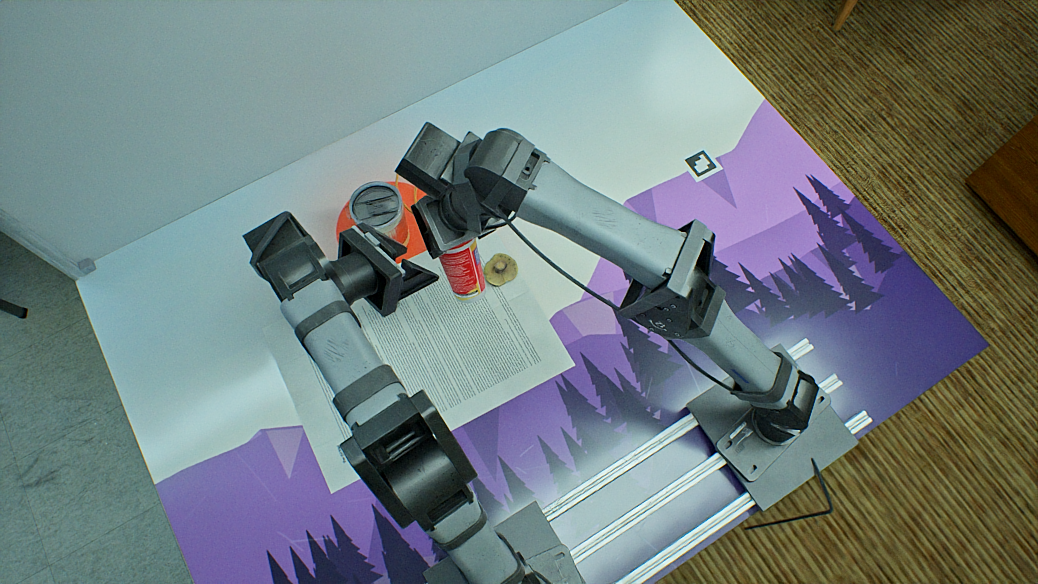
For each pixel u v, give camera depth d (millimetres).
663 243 702
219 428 1032
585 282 1124
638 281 737
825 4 2368
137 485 1744
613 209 705
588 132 1238
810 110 2193
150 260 1141
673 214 1173
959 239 2014
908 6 2366
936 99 2211
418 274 871
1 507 1722
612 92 1272
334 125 1195
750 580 1657
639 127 1242
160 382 1060
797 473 980
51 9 769
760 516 1714
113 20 821
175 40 890
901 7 2364
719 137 1234
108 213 1072
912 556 1675
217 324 1097
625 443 1023
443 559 937
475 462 1013
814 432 1002
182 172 1088
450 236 870
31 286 1959
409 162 734
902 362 1071
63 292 1952
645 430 1031
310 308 661
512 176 684
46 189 969
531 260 1140
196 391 1054
